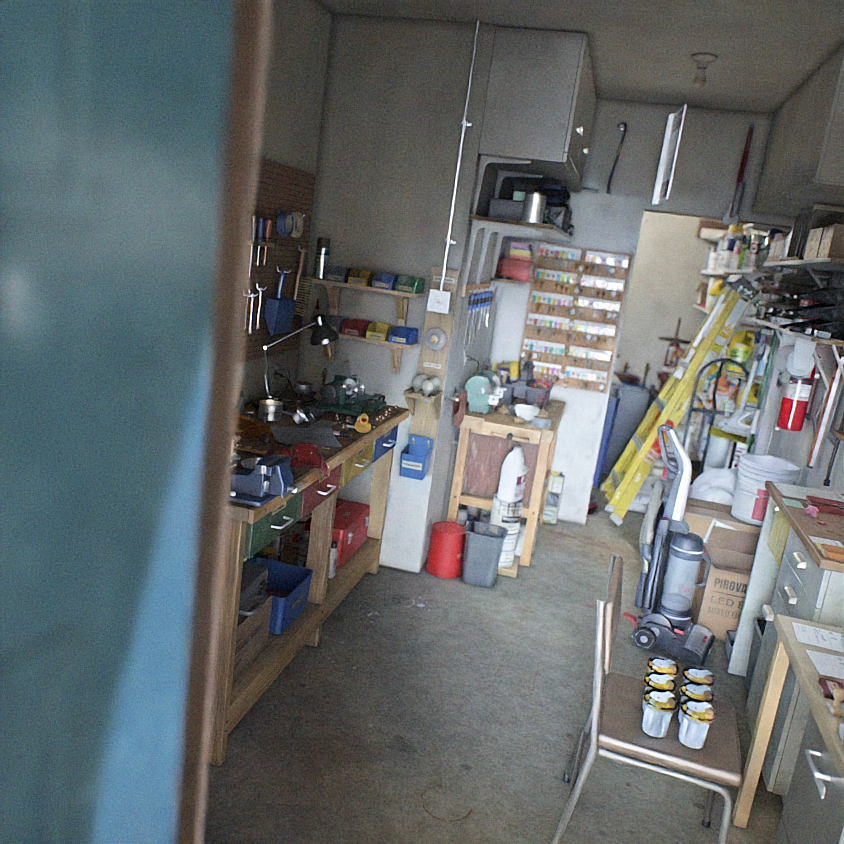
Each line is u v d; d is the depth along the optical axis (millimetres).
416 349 4009
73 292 498
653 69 4030
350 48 3814
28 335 474
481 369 5125
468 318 4075
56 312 489
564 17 3379
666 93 4514
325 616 3396
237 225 714
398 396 4078
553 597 4181
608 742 2214
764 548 3483
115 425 555
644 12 3175
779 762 2659
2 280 450
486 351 5195
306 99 3685
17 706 527
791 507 3059
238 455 2795
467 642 3575
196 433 641
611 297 5084
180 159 559
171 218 563
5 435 474
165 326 581
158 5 512
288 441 3094
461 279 3931
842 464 3513
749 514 4077
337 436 3278
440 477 4371
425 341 3954
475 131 3742
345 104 3869
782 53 3468
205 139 578
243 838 2264
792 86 3993
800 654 2223
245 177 713
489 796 2580
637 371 8557
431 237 3886
